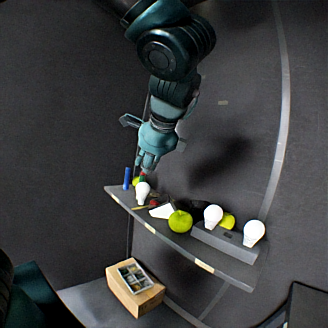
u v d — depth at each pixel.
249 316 0.382
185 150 0.686
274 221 0.409
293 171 0.377
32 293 0.145
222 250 0.357
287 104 0.378
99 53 0.541
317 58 0.261
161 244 0.794
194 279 0.621
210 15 0.547
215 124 0.578
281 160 0.404
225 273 0.269
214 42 0.147
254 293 0.403
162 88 0.212
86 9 0.364
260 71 0.429
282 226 0.387
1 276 0.065
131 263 0.869
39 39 0.297
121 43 0.598
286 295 0.309
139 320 0.579
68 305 0.509
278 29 0.329
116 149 0.787
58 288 0.574
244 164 0.497
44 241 0.532
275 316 0.259
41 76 0.387
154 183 0.836
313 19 0.211
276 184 0.414
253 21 0.394
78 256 0.702
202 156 0.622
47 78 0.412
